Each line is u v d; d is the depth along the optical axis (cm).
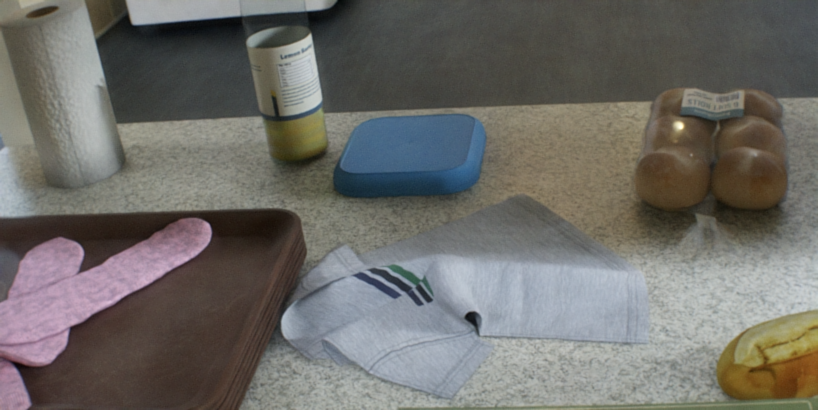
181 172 126.3
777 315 85.5
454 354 86.5
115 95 224.0
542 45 217.8
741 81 189.1
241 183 121.4
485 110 131.6
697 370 80.6
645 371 81.5
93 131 124.3
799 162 109.2
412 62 217.7
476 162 114.7
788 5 224.7
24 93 120.9
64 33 117.5
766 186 98.0
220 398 77.8
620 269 94.7
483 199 110.6
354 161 117.1
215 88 219.0
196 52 243.0
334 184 116.5
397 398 82.6
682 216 102.2
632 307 89.2
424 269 95.1
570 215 105.2
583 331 87.0
